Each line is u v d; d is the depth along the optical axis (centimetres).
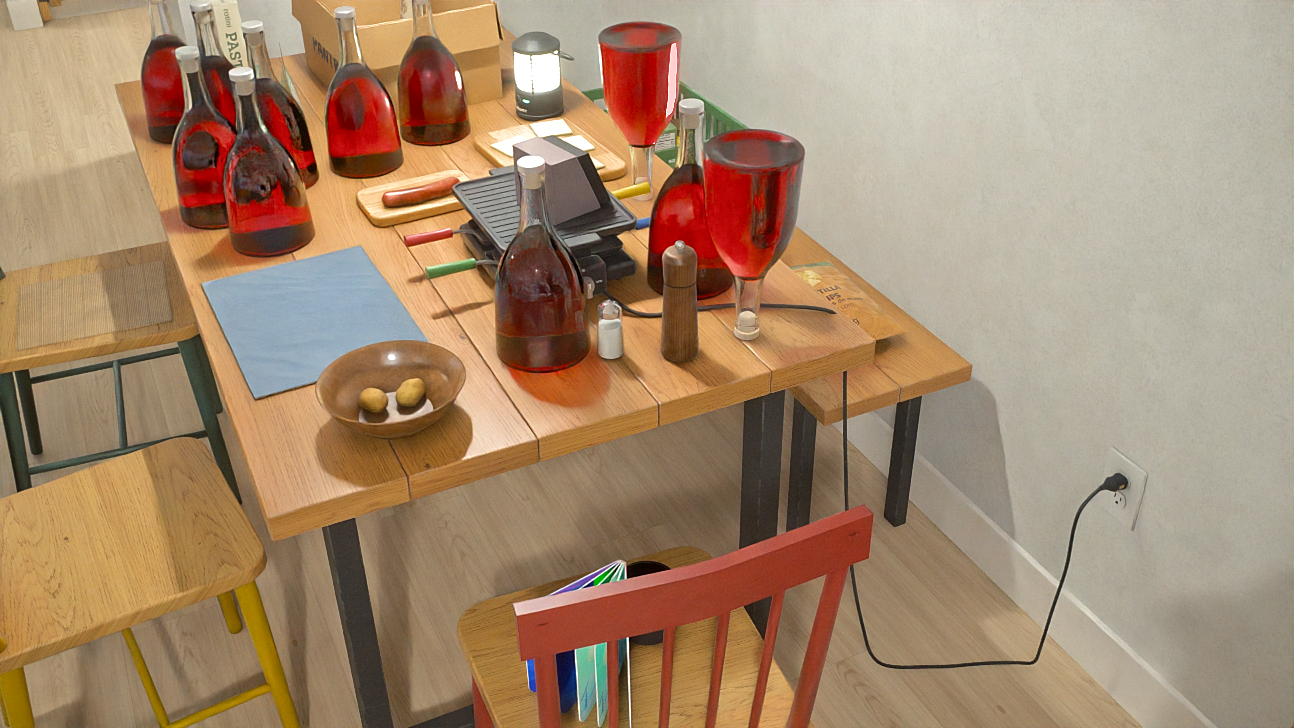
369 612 182.1
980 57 214.9
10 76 488.0
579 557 256.4
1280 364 174.0
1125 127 188.9
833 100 260.0
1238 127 170.4
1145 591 210.9
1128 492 207.8
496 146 237.2
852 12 245.9
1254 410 180.1
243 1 313.9
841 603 244.4
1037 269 215.2
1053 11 196.5
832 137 263.9
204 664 233.7
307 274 201.7
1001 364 231.0
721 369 178.1
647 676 169.6
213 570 188.2
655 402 171.7
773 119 284.5
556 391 174.2
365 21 282.3
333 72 261.5
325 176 233.1
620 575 163.2
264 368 179.3
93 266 266.6
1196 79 174.8
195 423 296.8
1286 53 160.9
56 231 379.3
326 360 180.8
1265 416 178.6
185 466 209.2
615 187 227.4
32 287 258.9
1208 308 183.1
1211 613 198.1
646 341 184.5
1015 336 225.2
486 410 170.8
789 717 159.7
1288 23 159.5
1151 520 205.2
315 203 223.8
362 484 158.0
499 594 247.8
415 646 236.7
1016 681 227.4
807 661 151.4
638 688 167.9
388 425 158.8
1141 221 190.8
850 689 226.4
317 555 258.0
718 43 299.2
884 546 257.7
